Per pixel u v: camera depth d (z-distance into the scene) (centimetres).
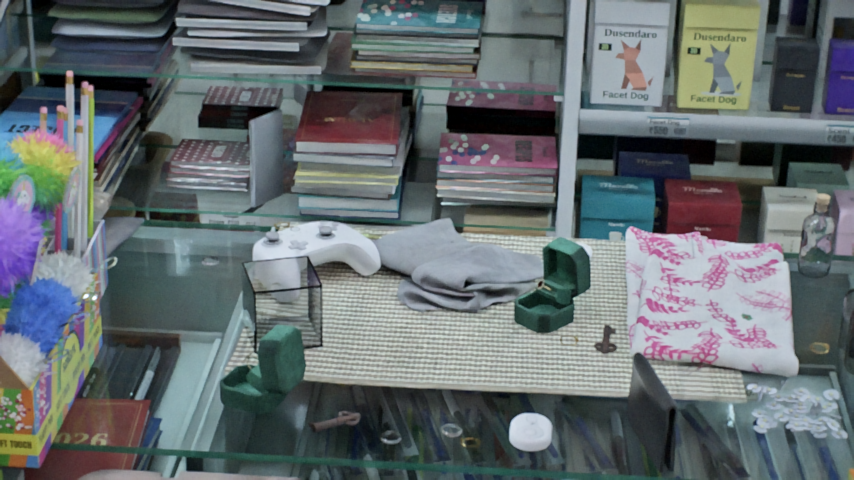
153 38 297.7
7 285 163.5
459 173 301.7
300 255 197.9
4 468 170.2
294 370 174.4
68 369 174.0
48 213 181.3
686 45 283.0
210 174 306.6
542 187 301.2
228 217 304.4
